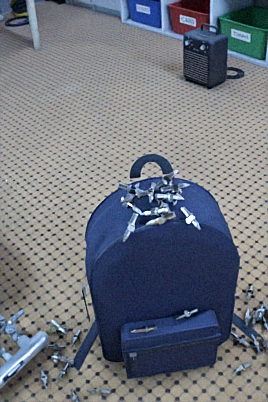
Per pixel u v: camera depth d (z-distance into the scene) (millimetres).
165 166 858
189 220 752
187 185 794
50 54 2490
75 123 1857
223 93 1996
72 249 1300
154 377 977
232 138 1705
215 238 794
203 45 1905
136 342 874
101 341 944
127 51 2446
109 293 841
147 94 2023
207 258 819
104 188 1511
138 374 955
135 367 917
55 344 1022
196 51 1965
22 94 2109
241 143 1676
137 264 802
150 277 829
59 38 2693
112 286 830
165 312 904
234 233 1313
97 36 2671
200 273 843
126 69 2253
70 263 1259
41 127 1851
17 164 1652
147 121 1835
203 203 827
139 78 2160
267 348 999
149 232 760
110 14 3016
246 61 2269
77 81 2177
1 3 3549
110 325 907
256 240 1285
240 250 1259
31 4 2389
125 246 773
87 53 2460
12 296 1176
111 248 776
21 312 1018
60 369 1003
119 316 890
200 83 2049
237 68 2189
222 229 808
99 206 875
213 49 1901
